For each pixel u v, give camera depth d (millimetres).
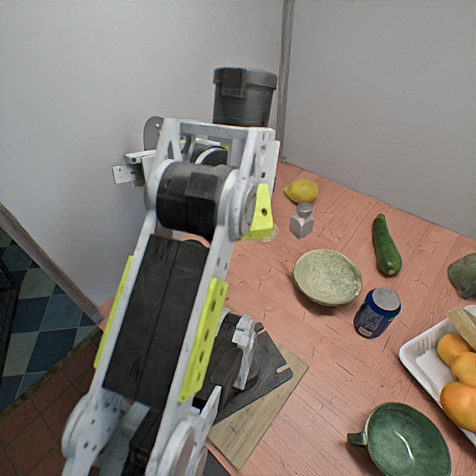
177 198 217
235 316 478
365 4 616
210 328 212
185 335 200
